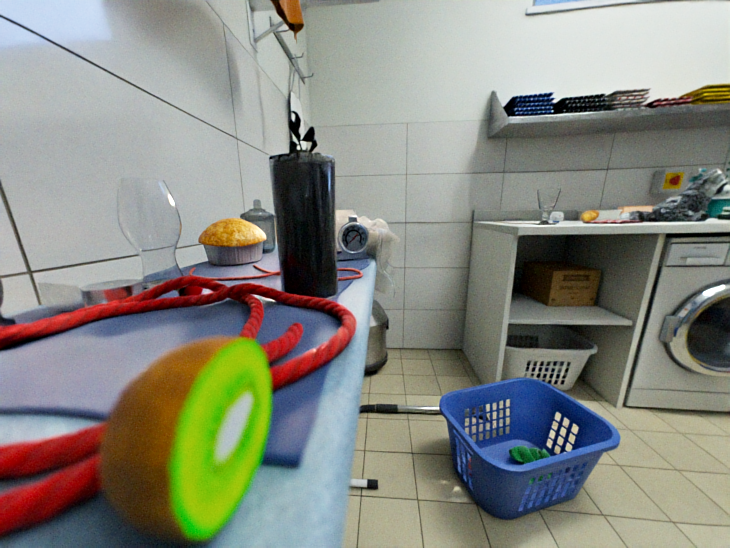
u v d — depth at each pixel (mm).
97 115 448
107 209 462
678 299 1256
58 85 398
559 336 1748
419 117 1694
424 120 1696
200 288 321
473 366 1787
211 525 78
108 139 464
